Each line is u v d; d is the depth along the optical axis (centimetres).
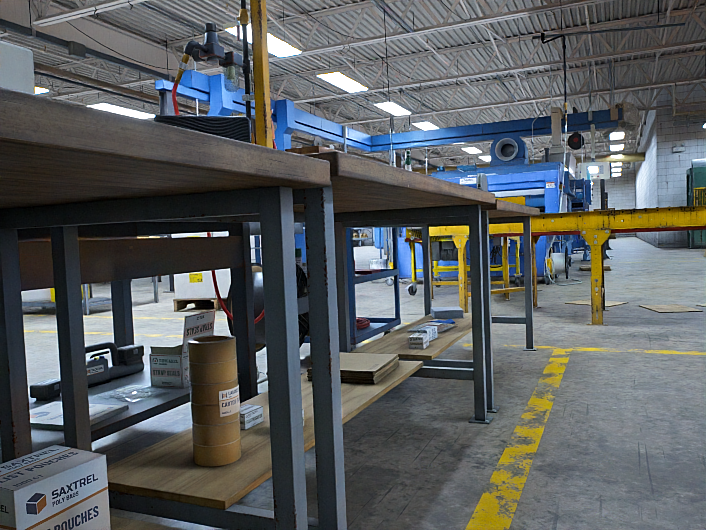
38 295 693.2
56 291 134.1
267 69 244.7
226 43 1058.6
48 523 93.8
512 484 174.0
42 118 48.7
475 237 228.7
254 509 119.9
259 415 170.0
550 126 1460.7
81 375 136.0
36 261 148.5
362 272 377.9
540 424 226.5
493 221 371.5
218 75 980.3
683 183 1819.6
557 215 461.5
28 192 87.1
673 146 1819.9
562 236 1107.7
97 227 175.0
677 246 1836.4
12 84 85.5
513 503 161.9
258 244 344.6
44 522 93.2
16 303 121.6
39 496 92.6
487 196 218.0
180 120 77.0
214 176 76.0
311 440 154.1
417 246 868.0
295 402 96.1
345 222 266.6
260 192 94.2
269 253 94.3
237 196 96.6
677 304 539.1
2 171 63.0
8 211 117.7
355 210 237.2
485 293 243.5
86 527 99.8
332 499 109.7
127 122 57.2
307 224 108.2
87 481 100.1
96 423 175.3
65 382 134.8
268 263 94.5
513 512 156.7
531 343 366.5
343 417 172.4
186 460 143.3
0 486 91.1
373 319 401.0
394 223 257.6
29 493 91.2
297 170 87.7
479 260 228.6
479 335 230.4
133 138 57.9
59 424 170.7
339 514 110.4
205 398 137.7
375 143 1641.7
